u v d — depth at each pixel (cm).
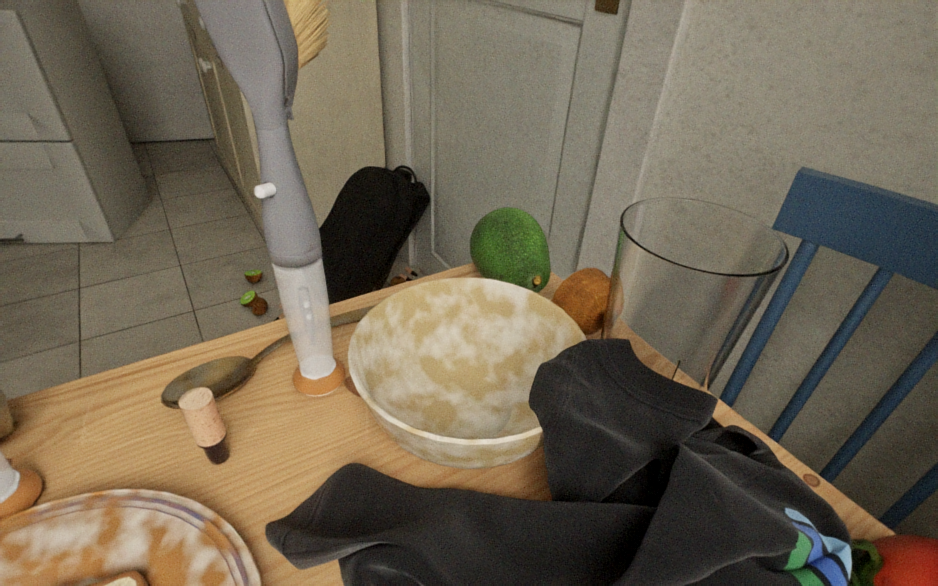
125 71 249.2
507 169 118.2
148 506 26.0
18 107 157.2
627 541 22.1
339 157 165.2
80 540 24.6
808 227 47.4
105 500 25.9
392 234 146.8
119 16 236.2
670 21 70.4
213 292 165.5
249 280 168.4
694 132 74.5
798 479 26.2
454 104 130.0
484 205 131.7
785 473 26.4
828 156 60.5
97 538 24.7
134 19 238.5
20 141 163.8
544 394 26.3
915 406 60.2
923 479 44.0
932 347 42.8
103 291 163.1
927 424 59.7
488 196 128.7
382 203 141.8
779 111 63.7
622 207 87.8
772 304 51.4
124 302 159.0
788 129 63.4
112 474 29.1
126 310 155.9
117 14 235.5
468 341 37.1
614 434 25.7
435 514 25.8
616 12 80.0
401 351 35.1
